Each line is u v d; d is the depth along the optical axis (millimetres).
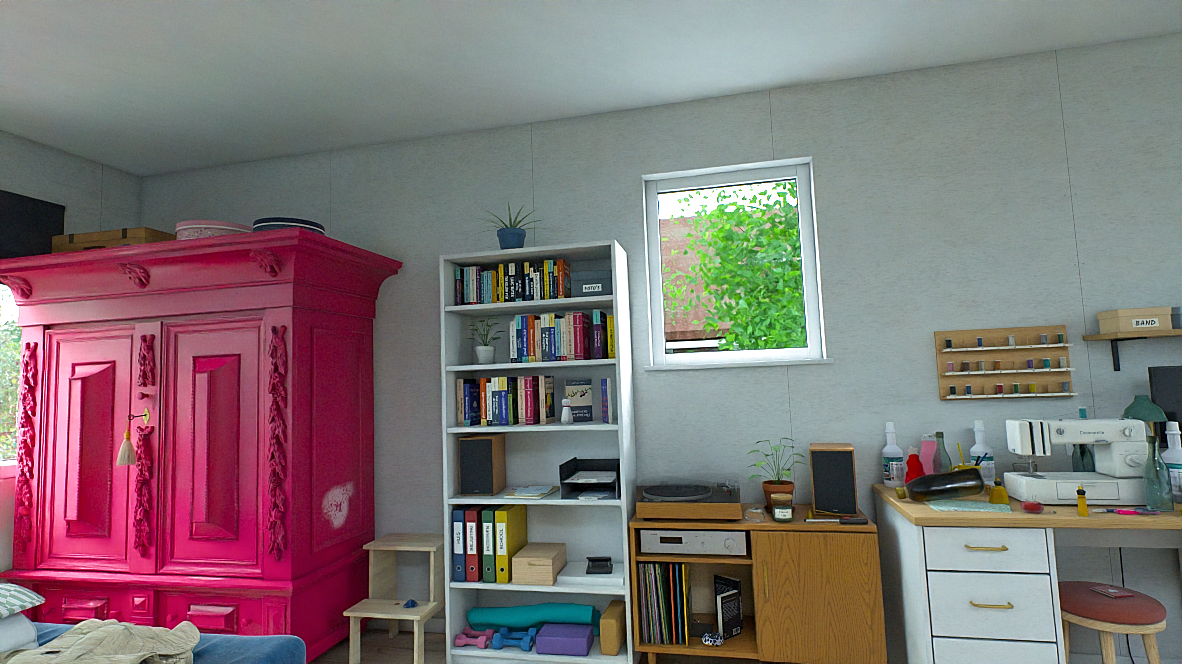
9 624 1402
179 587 2621
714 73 2671
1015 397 2508
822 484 2414
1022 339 2517
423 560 3060
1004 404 2525
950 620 1952
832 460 2407
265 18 2154
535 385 2798
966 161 2627
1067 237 2518
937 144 2659
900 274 2654
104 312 2823
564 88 2755
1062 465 2462
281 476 2543
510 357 2787
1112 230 2483
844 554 2228
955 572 1963
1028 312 2530
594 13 2199
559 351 2735
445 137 3209
